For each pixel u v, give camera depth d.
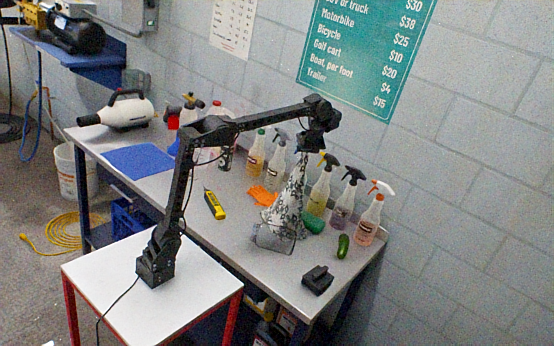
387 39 1.498
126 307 1.153
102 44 2.369
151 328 1.115
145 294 1.209
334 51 1.643
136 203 1.814
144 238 1.414
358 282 1.886
